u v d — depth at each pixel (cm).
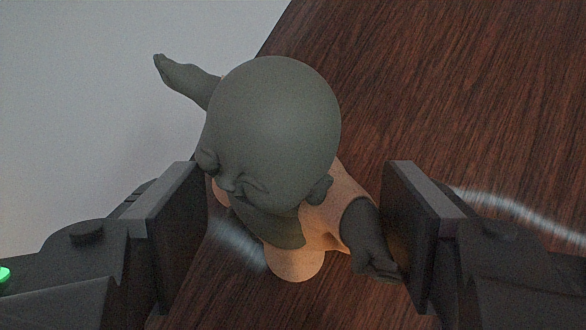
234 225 15.7
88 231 5.6
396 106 16.4
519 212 13.8
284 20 19.6
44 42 22.6
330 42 18.5
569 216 13.4
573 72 15.5
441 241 6.5
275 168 8.4
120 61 20.8
